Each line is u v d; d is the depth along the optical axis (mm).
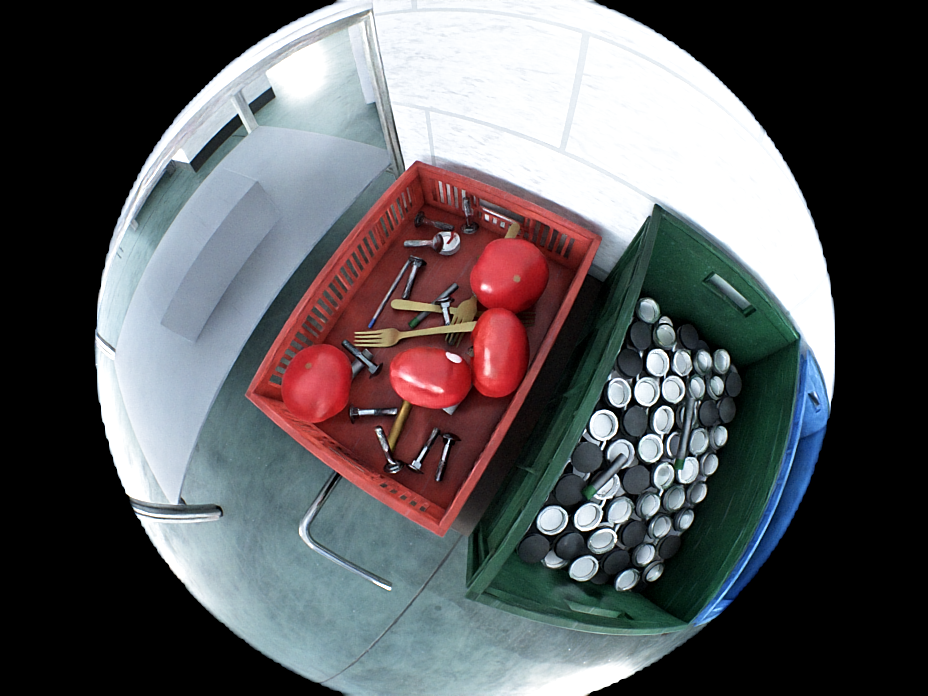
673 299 425
